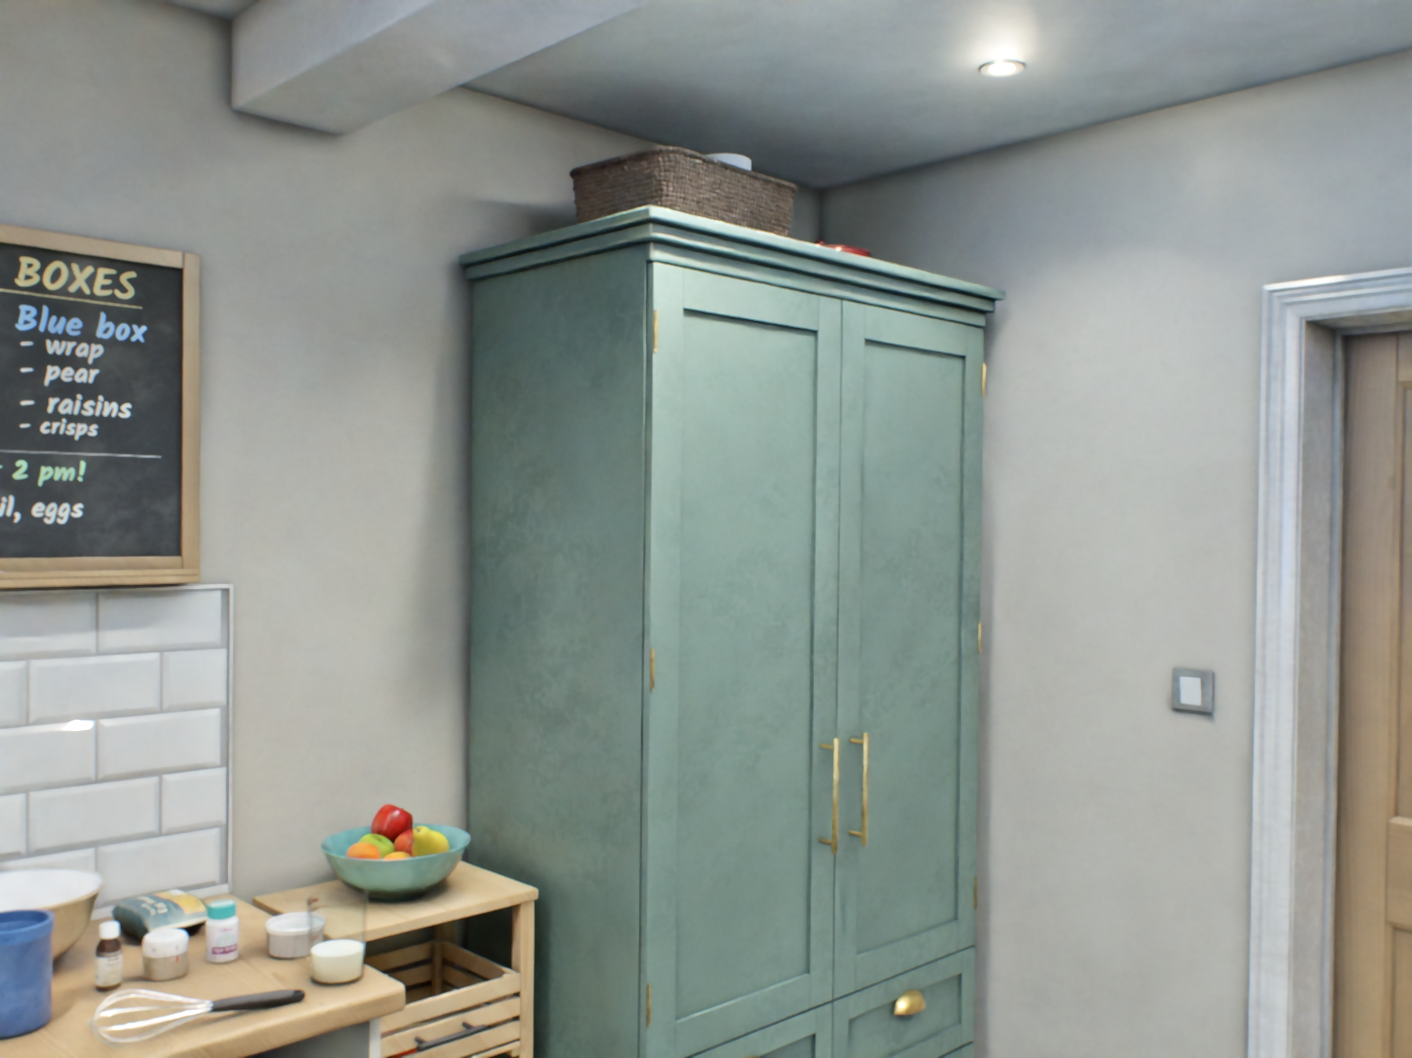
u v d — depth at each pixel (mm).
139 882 2175
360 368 2454
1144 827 2722
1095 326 2801
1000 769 2981
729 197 2518
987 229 3002
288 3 2100
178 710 2220
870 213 3256
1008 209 2960
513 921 2365
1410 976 2530
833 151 3020
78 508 2090
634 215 2177
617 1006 2272
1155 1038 2706
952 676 2854
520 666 2483
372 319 2470
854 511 2589
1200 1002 2634
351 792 2459
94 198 2110
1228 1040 2592
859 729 2627
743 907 2396
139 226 2161
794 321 2451
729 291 2326
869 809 2655
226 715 2280
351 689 2455
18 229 2011
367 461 2469
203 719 2247
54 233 2048
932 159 3077
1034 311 2911
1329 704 2599
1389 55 2367
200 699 2242
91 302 2098
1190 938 2649
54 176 2066
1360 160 2404
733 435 2352
